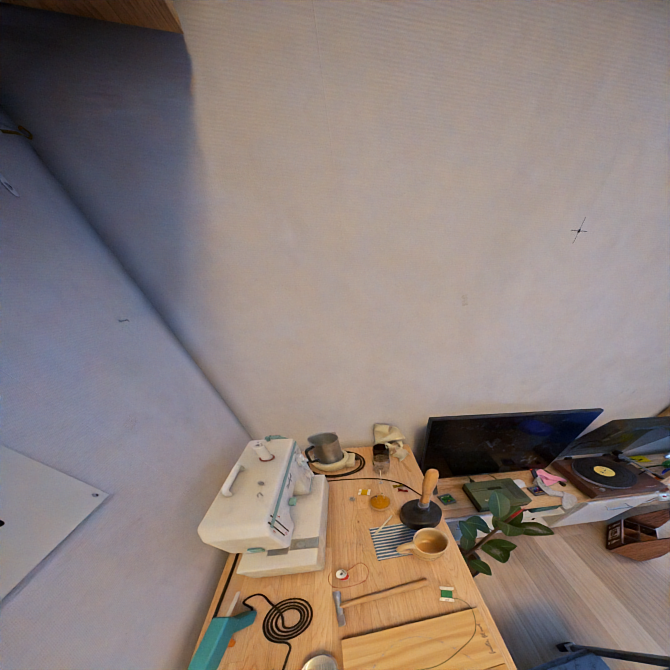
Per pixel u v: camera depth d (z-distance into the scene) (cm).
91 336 36.5
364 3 28.9
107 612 32.1
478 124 37.4
